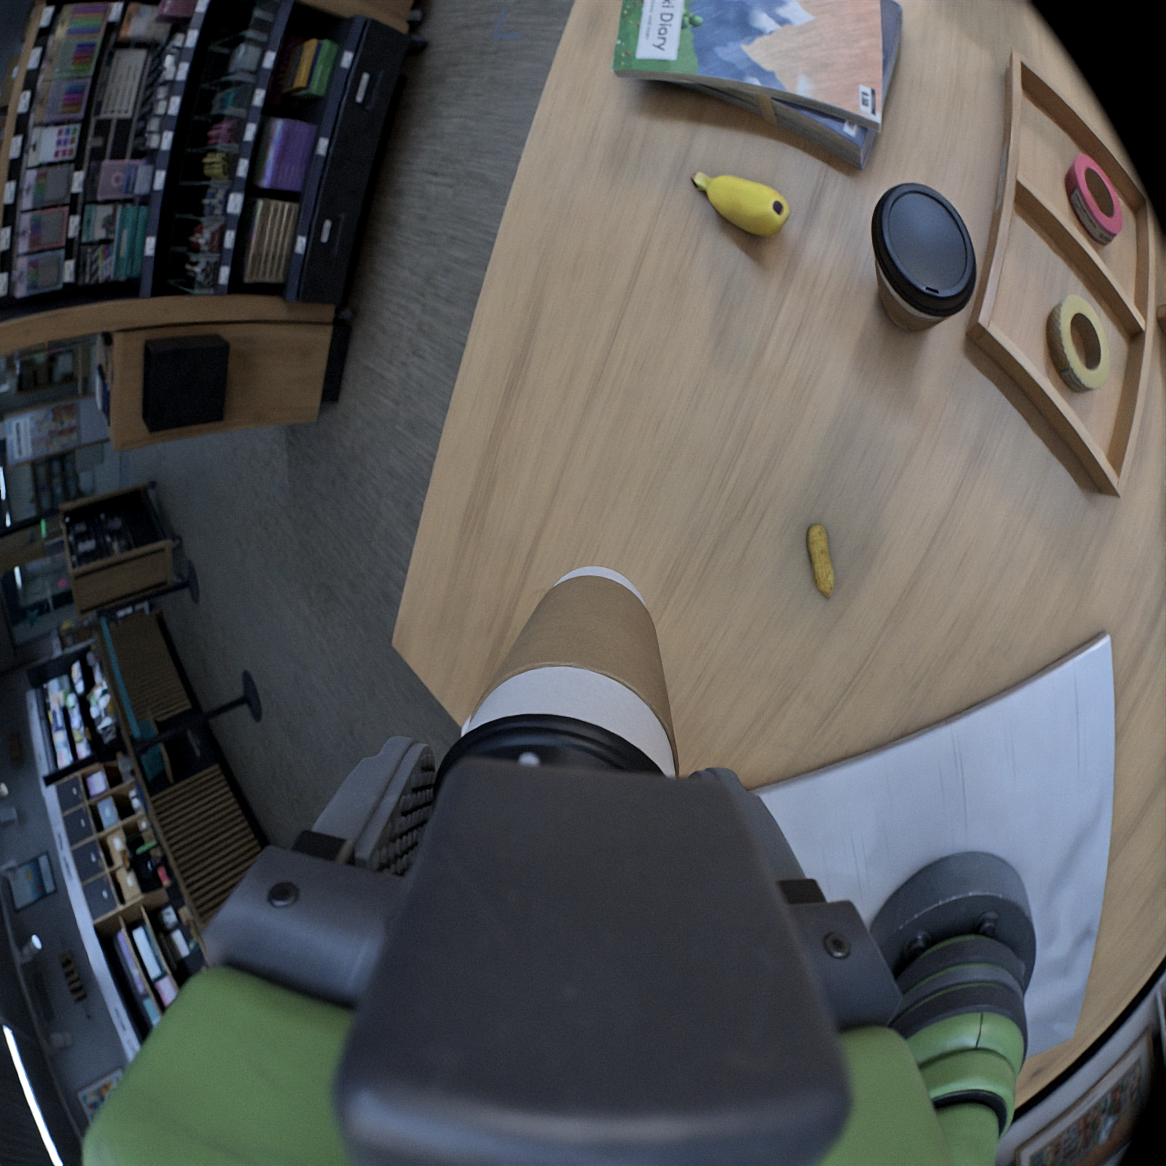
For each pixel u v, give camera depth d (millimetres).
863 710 288
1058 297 87
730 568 344
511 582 500
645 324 337
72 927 4214
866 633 276
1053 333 98
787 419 283
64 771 5075
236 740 3937
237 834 3883
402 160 1290
